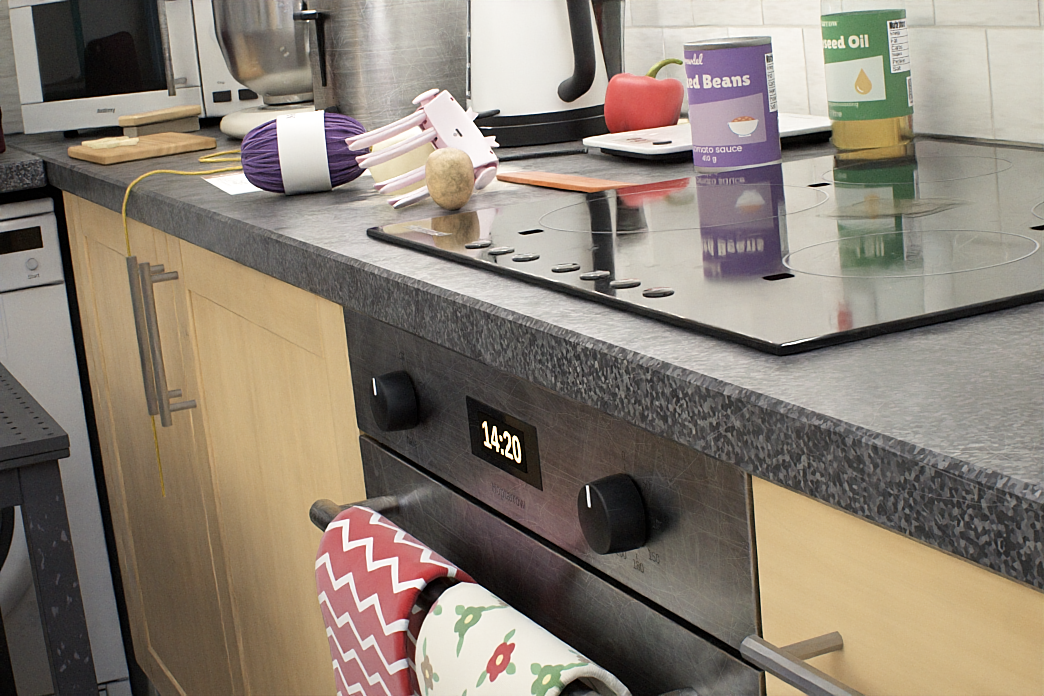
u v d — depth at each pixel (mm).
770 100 1545
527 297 1076
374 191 1673
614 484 966
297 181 1685
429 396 1246
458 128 1590
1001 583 680
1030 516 625
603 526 961
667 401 872
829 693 737
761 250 1114
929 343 854
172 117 2621
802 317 910
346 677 1254
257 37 2321
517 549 1144
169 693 2459
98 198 2169
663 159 1643
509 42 1923
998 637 687
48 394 2598
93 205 2323
